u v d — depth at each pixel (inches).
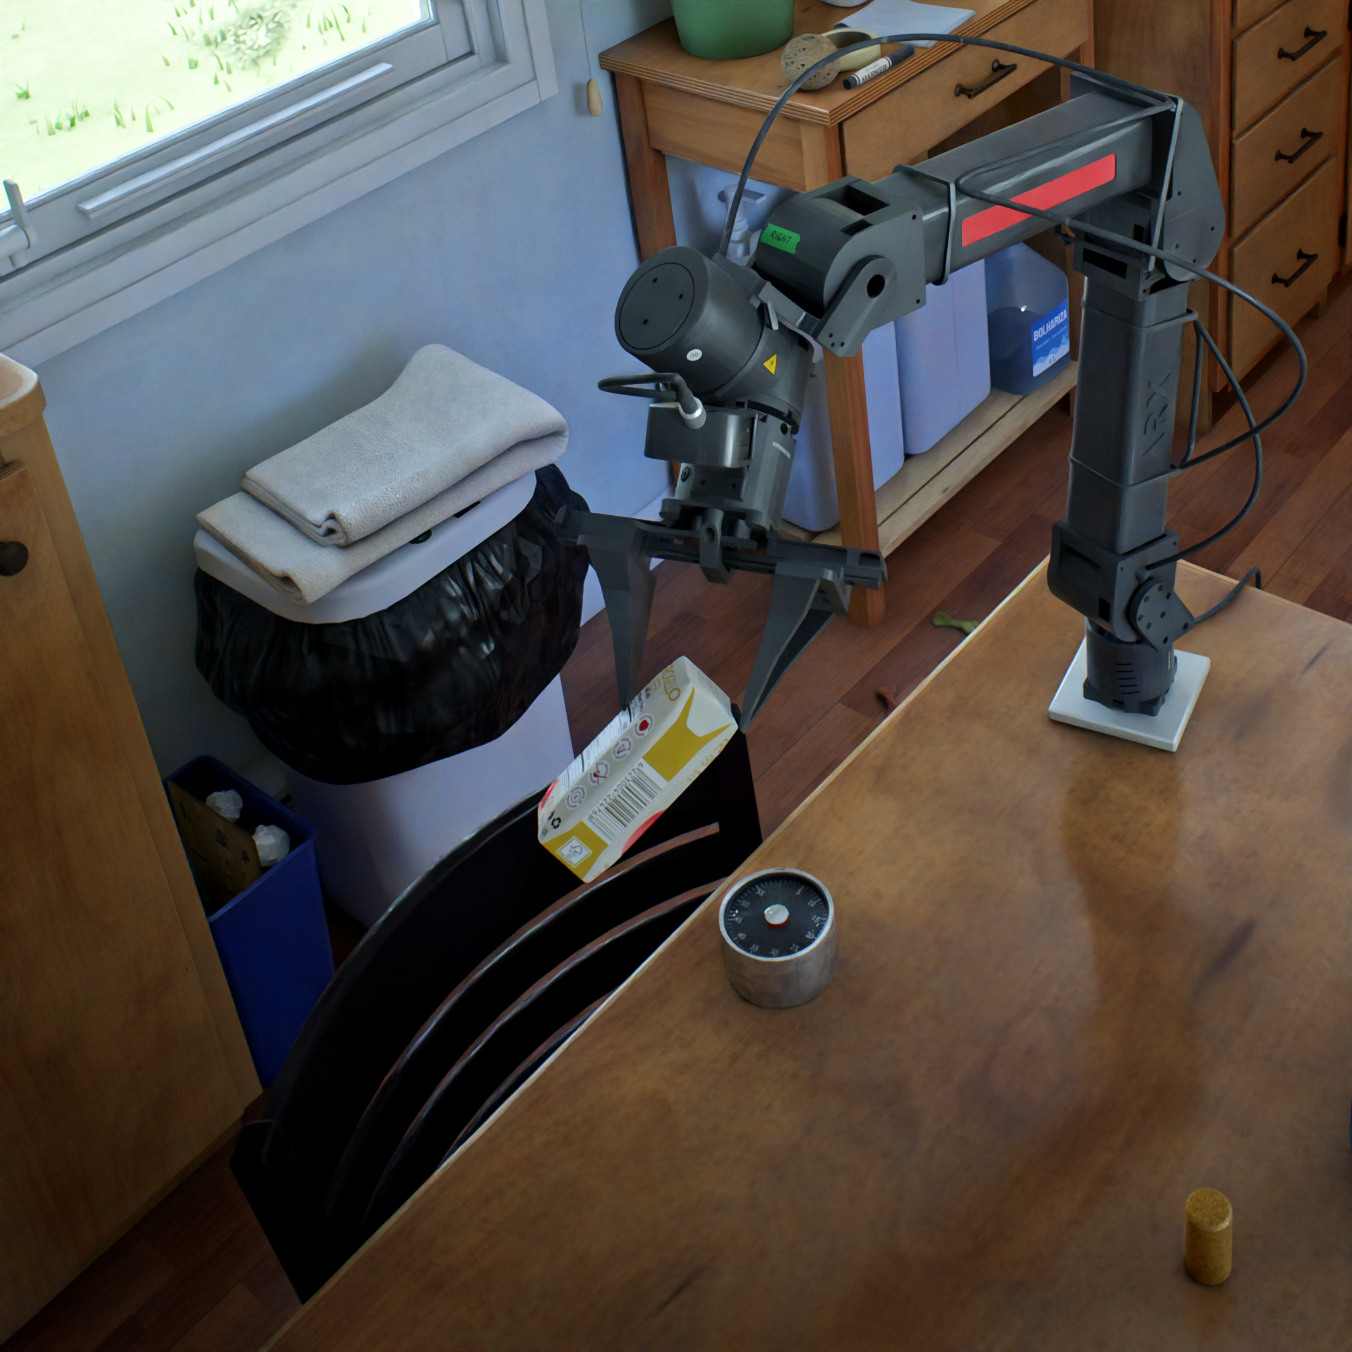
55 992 70.20
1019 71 107.78
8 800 66.72
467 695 83.26
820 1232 38.61
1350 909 44.55
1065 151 41.41
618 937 50.40
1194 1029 42.04
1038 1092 41.01
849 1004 43.53
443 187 96.44
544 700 91.47
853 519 106.04
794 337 38.49
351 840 88.84
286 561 80.20
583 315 107.06
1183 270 44.29
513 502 85.63
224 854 84.12
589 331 107.77
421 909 45.16
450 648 82.34
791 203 39.40
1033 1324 36.49
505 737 89.76
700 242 113.93
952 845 47.52
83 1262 78.03
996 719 51.37
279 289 89.61
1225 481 118.73
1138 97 43.07
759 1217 39.04
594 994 50.03
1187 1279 36.99
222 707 92.57
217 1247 78.52
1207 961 43.63
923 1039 42.50
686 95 101.13
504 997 47.81
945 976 43.97
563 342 106.24
